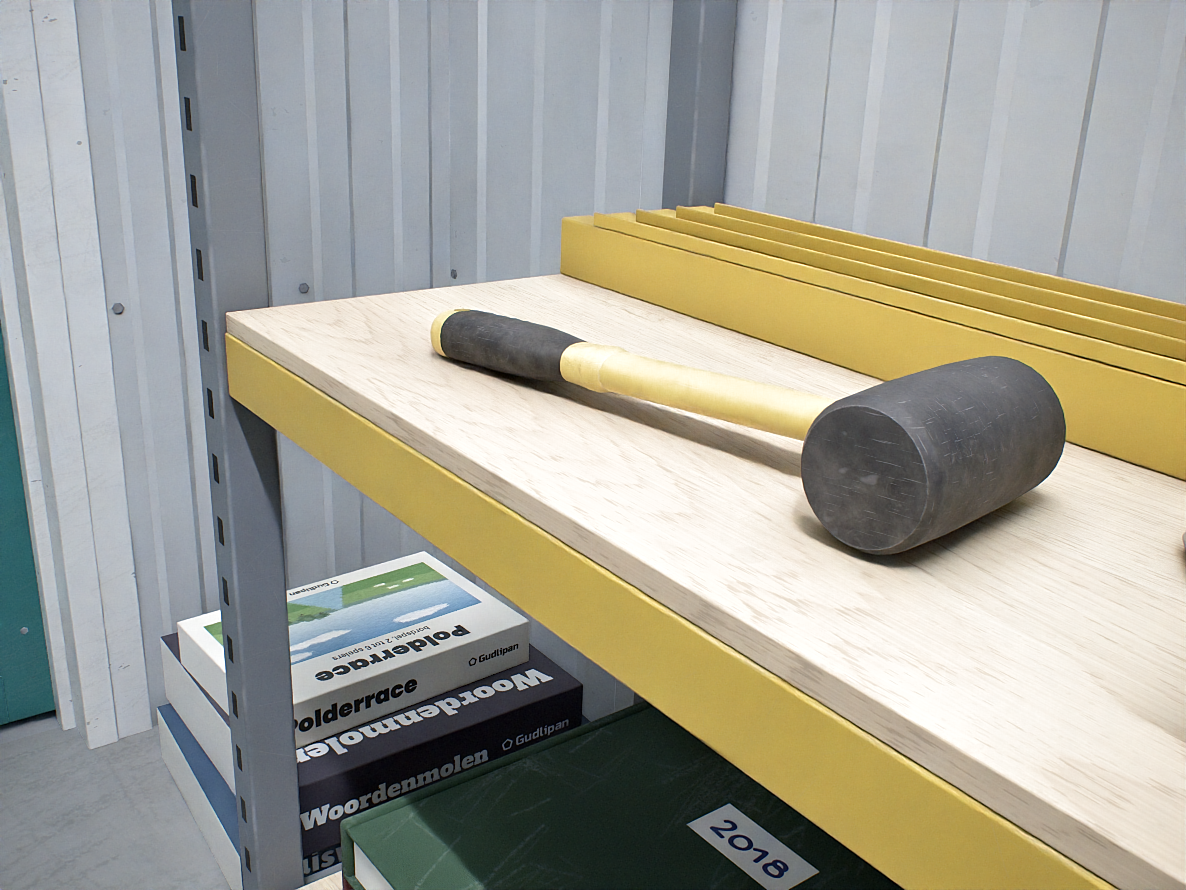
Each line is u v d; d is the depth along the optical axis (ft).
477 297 2.453
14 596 3.848
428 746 3.320
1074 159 2.232
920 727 1.017
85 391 3.557
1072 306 1.942
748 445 1.667
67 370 3.494
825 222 2.736
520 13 3.559
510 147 3.767
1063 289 2.079
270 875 2.732
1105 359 1.658
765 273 2.171
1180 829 0.895
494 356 1.885
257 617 2.506
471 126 3.896
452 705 3.484
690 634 1.251
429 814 2.603
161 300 3.610
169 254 3.583
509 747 3.515
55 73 3.247
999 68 2.304
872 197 2.636
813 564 1.309
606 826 2.589
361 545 4.325
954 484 1.258
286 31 3.612
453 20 3.904
